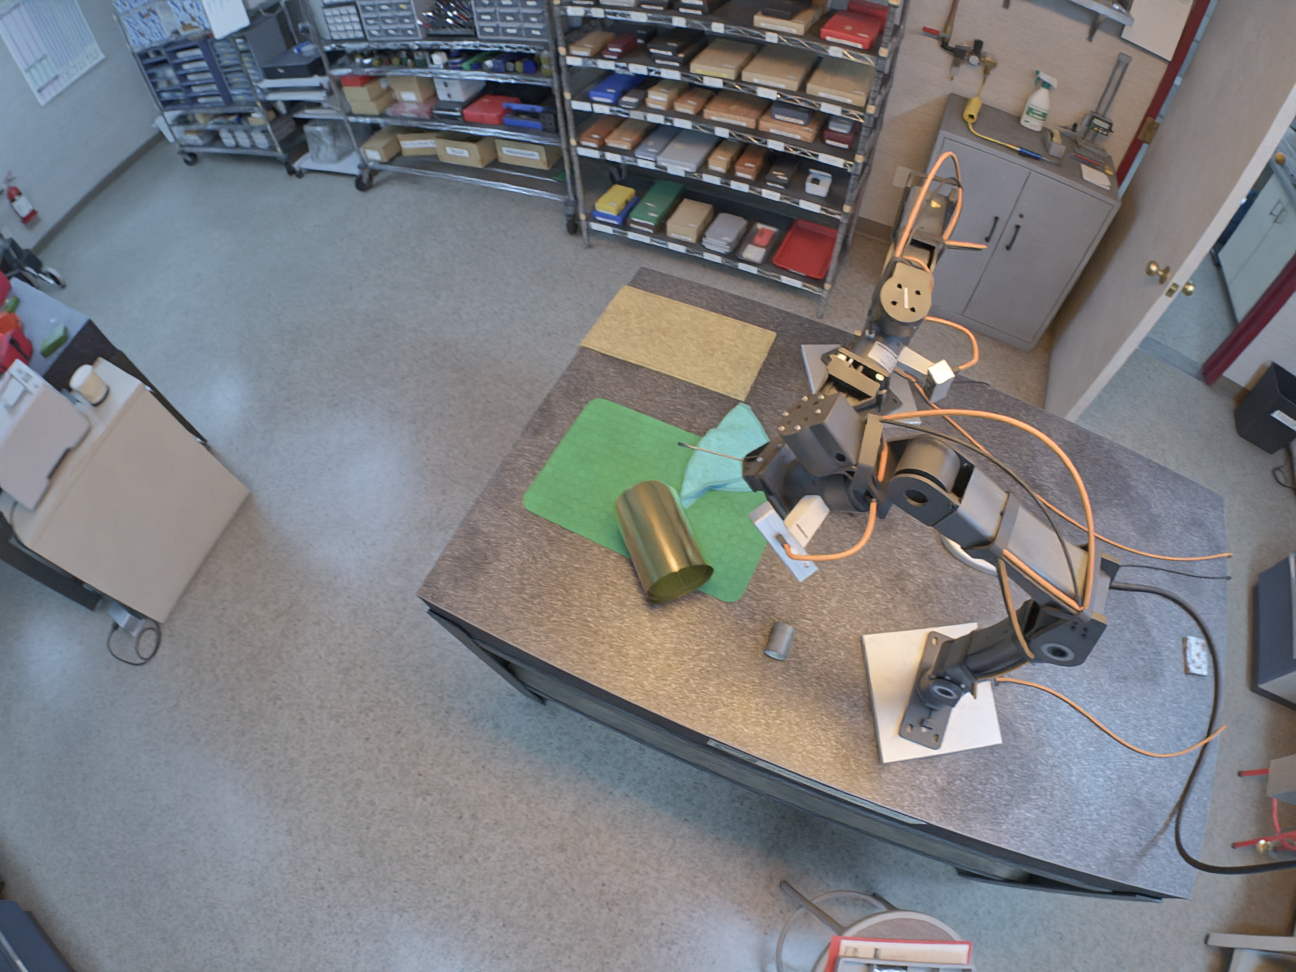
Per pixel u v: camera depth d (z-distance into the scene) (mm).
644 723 1096
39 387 1245
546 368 2498
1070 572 487
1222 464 2307
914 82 2151
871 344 727
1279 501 2213
